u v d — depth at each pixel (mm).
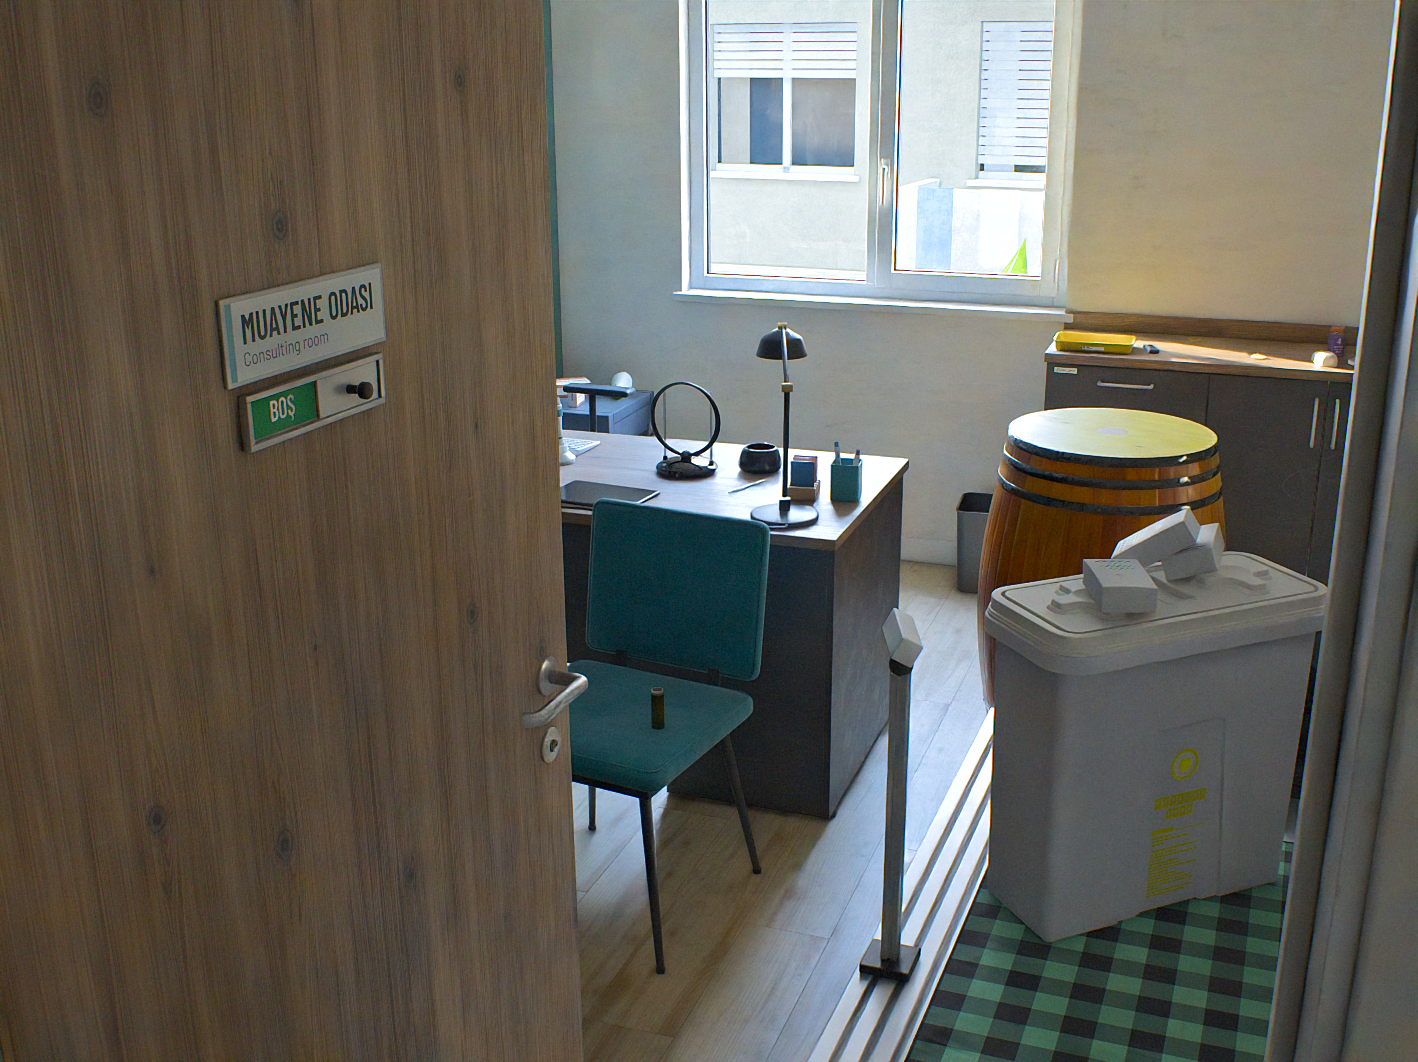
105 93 1164
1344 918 614
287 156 1379
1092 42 4875
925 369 5386
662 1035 2927
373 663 1605
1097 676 1722
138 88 1196
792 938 3246
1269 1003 1703
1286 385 4542
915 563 5586
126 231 1203
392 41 1511
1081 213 5045
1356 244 4780
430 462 1667
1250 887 1932
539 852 2026
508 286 1784
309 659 1498
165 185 1238
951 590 5312
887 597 4100
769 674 3663
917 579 5419
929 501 5525
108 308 1194
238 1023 1451
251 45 1315
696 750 3115
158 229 1236
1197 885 1897
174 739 1324
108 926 1269
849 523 3586
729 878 3484
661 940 3116
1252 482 4661
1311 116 4716
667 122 5443
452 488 1717
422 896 1752
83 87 1143
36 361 1131
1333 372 4475
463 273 1687
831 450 5597
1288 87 4715
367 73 1478
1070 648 1691
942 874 1984
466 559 1763
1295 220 4822
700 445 4290
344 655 1554
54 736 1190
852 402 5515
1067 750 1740
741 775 3773
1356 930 614
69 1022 1236
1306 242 4830
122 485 1231
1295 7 4640
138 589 1262
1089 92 4924
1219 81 4779
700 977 3111
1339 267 4818
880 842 3636
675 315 5652
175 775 1330
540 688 1967
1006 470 3785
